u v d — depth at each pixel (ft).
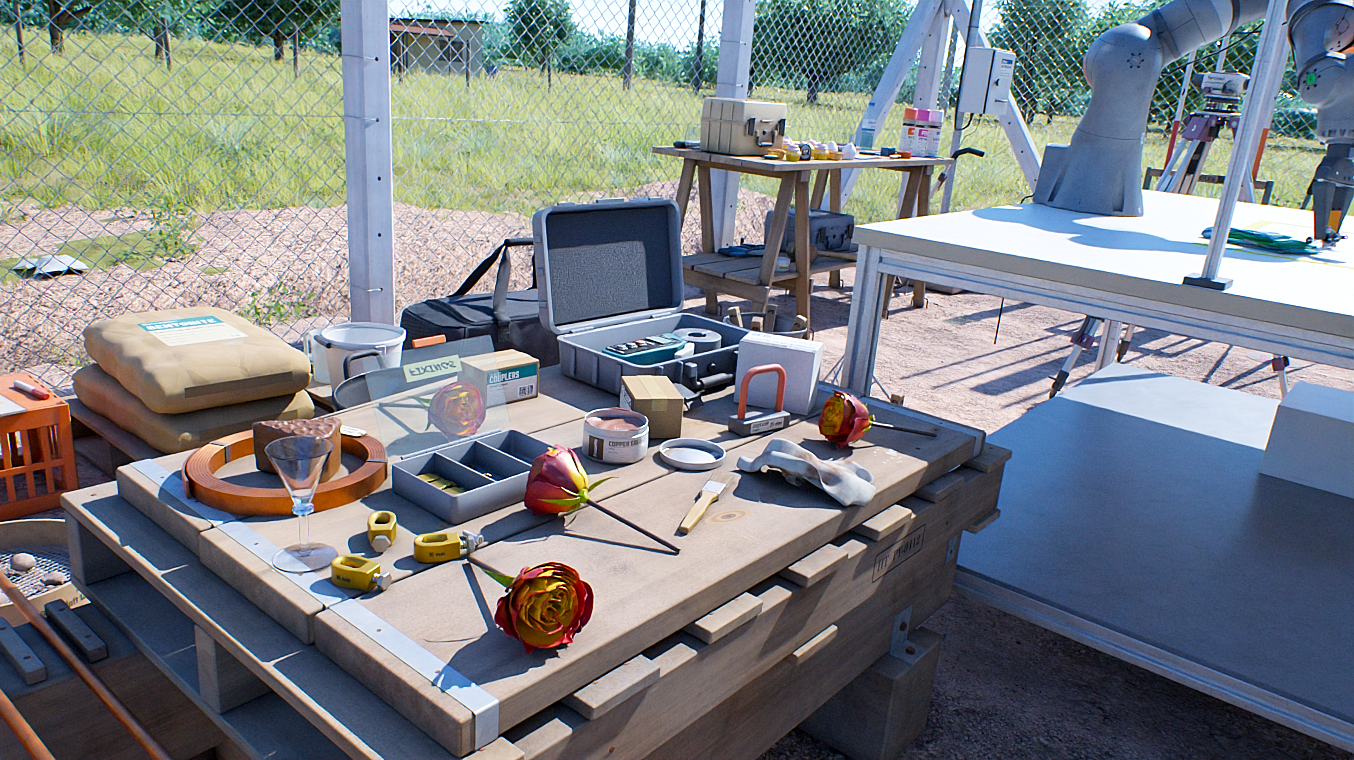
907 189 15.501
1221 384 13.482
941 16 19.851
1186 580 6.033
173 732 3.955
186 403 7.294
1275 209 9.515
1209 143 11.687
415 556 3.445
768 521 3.992
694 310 15.213
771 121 12.958
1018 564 6.060
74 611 3.950
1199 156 12.153
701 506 3.998
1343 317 4.449
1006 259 5.398
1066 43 145.425
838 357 13.244
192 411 7.475
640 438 4.444
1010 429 8.538
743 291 13.024
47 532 6.710
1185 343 15.731
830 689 4.759
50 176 21.428
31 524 6.671
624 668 3.155
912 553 4.713
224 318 8.598
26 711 3.483
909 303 17.006
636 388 4.827
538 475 3.750
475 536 3.607
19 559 6.371
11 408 7.009
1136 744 5.664
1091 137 7.721
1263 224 8.023
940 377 12.699
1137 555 6.317
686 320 6.359
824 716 5.384
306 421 4.033
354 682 2.974
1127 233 6.702
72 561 4.063
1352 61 6.496
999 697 6.002
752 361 5.301
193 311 8.683
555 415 4.993
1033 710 5.902
